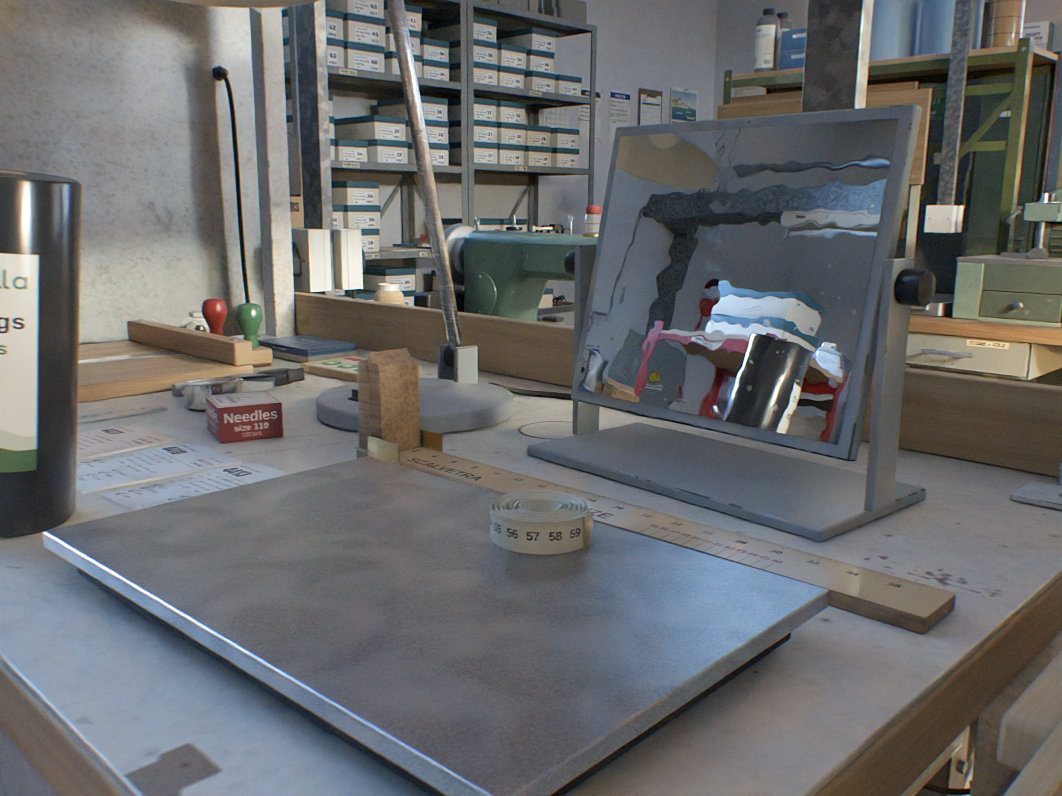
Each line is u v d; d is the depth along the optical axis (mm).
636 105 5887
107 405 836
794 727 325
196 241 1281
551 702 290
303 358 1064
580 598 367
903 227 3236
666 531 497
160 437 714
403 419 652
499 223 4604
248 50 1295
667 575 391
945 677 366
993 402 652
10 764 513
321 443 708
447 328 825
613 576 390
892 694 348
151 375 895
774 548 473
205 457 659
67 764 327
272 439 719
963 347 2548
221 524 449
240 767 299
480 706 287
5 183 456
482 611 355
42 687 348
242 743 313
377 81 4187
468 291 1594
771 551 469
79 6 1134
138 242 1226
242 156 1311
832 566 450
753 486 580
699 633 338
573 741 269
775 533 520
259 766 300
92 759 311
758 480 593
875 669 367
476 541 429
